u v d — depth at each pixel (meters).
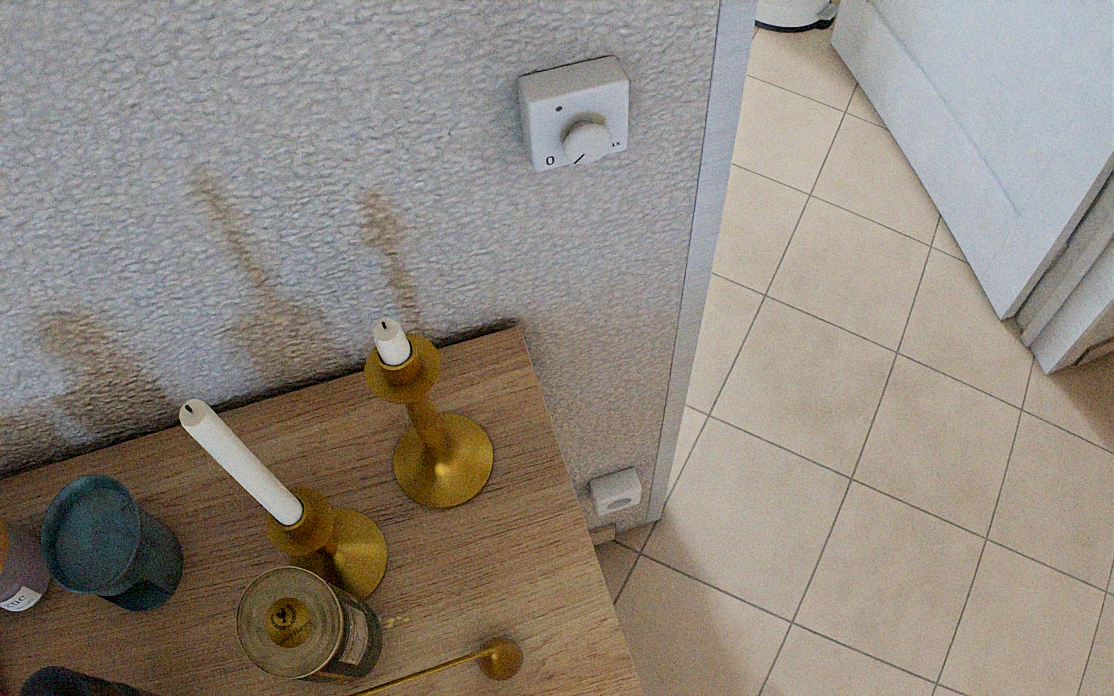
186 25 0.431
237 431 0.759
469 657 0.605
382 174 0.593
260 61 0.473
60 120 0.448
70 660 0.652
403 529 0.711
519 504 0.718
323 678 0.572
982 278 1.761
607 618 0.668
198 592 0.685
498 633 0.666
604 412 1.066
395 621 0.672
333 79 0.505
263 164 0.546
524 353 0.787
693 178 0.709
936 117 1.767
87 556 0.616
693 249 0.805
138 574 0.626
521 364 0.782
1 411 0.668
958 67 1.638
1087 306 1.468
